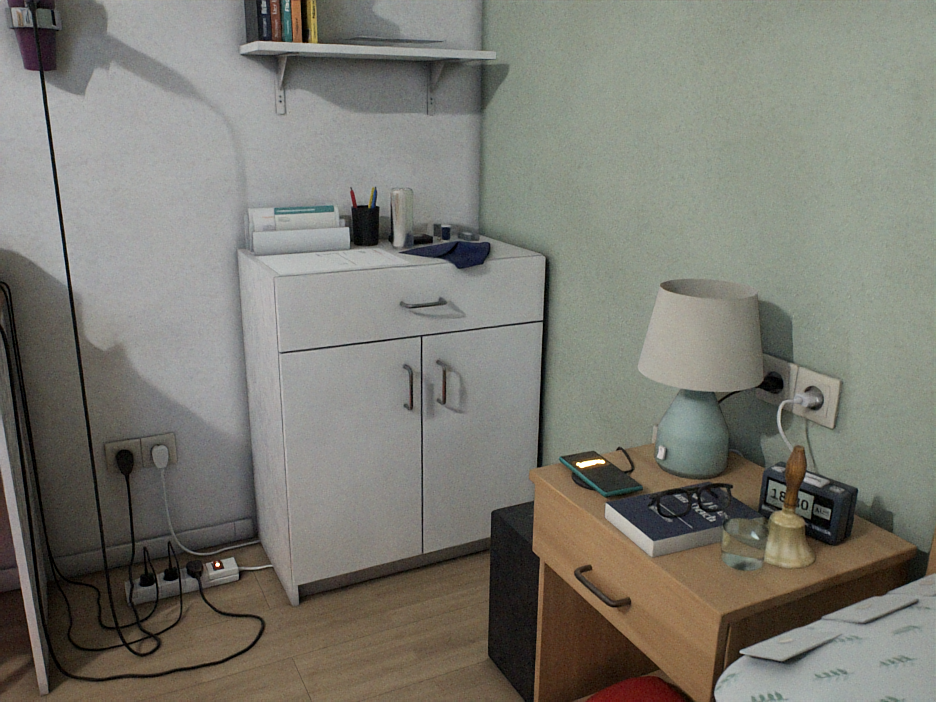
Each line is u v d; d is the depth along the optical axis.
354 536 1.921
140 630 1.826
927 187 1.100
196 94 1.863
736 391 1.340
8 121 1.714
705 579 1.048
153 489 2.070
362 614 1.893
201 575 1.962
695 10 1.442
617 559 1.171
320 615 1.887
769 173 1.339
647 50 1.568
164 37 1.802
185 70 1.840
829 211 1.244
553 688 1.500
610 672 1.559
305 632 1.826
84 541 2.027
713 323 1.223
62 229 1.514
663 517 1.151
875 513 1.237
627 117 1.646
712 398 1.321
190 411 2.058
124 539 2.072
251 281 1.880
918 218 1.117
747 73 1.354
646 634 1.130
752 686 0.816
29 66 1.650
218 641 1.792
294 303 1.699
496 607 1.681
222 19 1.845
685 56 1.478
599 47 1.700
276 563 2.032
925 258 1.115
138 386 1.983
